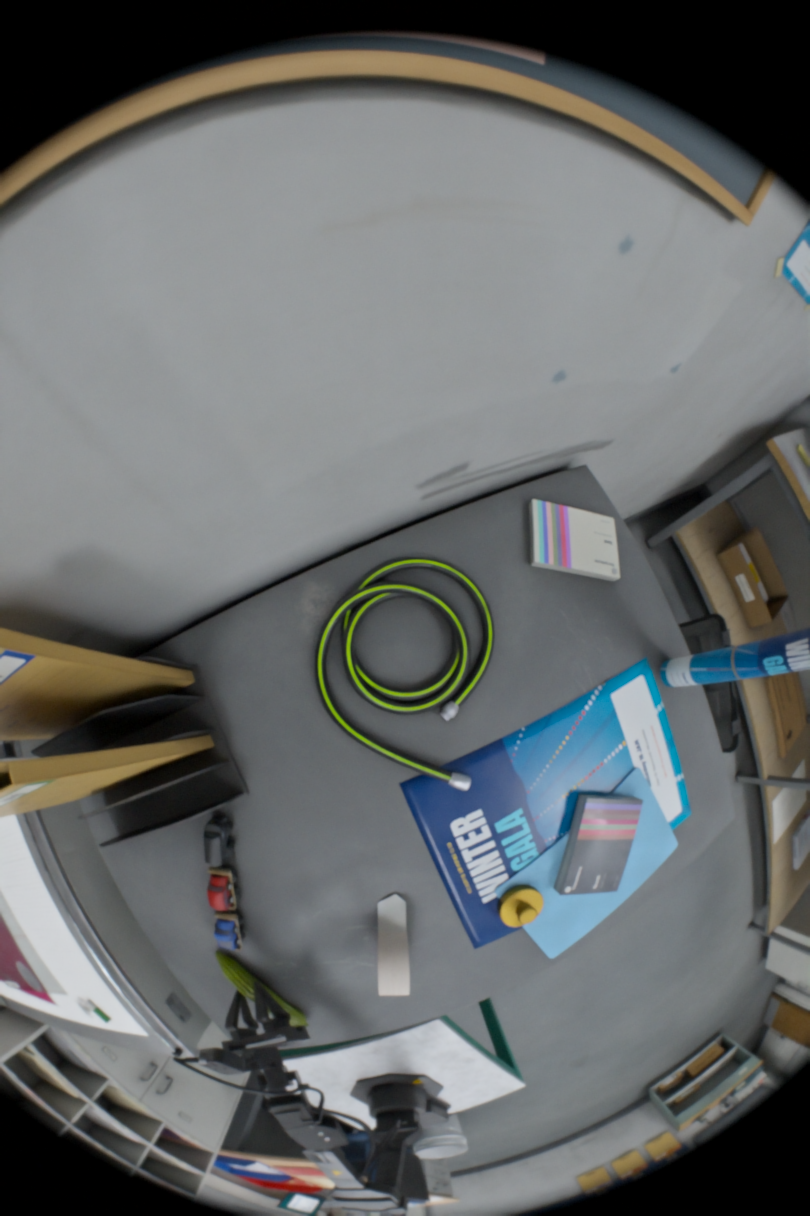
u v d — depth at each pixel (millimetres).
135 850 405
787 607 1165
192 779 426
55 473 166
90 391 135
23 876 337
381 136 55
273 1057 235
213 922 388
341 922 397
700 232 92
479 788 437
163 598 400
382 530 524
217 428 222
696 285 167
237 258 109
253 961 376
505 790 436
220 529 340
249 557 421
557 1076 844
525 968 377
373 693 441
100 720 308
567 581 492
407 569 491
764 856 1112
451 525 505
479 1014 1016
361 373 233
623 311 218
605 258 152
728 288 158
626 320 232
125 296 96
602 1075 795
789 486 622
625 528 513
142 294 101
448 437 364
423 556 495
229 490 293
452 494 507
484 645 461
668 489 1177
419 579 489
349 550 539
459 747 447
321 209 97
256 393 210
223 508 312
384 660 467
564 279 178
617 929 1096
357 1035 346
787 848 919
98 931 344
